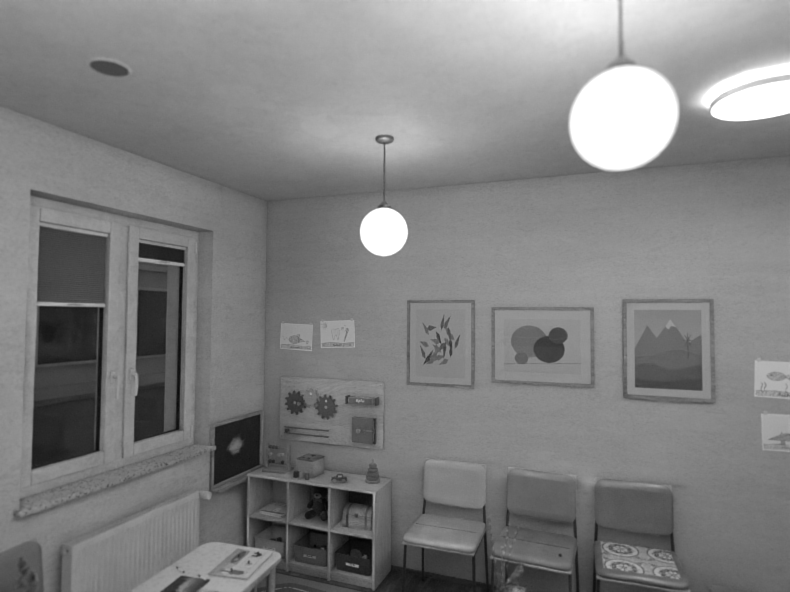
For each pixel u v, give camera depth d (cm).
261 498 404.6
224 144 290.5
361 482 373.1
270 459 402.7
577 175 345.4
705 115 243.8
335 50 186.8
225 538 382.8
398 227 265.6
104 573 277.5
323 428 404.6
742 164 311.3
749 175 309.8
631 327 329.0
